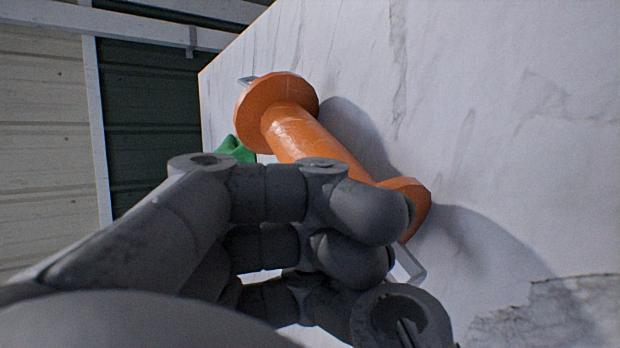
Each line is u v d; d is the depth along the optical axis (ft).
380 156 0.649
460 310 0.520
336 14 0.736
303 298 0.287
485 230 0.473
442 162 0.526
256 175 0.235
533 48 0.401
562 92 0.379
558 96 0.382
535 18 0.396
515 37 0.417
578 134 0.369
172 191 0.177
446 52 0.504
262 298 0.284
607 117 0.346
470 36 0.469
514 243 0.439
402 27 0.575
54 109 3.458
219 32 4.074
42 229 3.463
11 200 3.275
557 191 0.391
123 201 3.882
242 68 1.283
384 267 0.247
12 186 3.305
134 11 3.783
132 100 3.871
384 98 0.627
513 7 0.417
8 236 3.311
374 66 0.644
